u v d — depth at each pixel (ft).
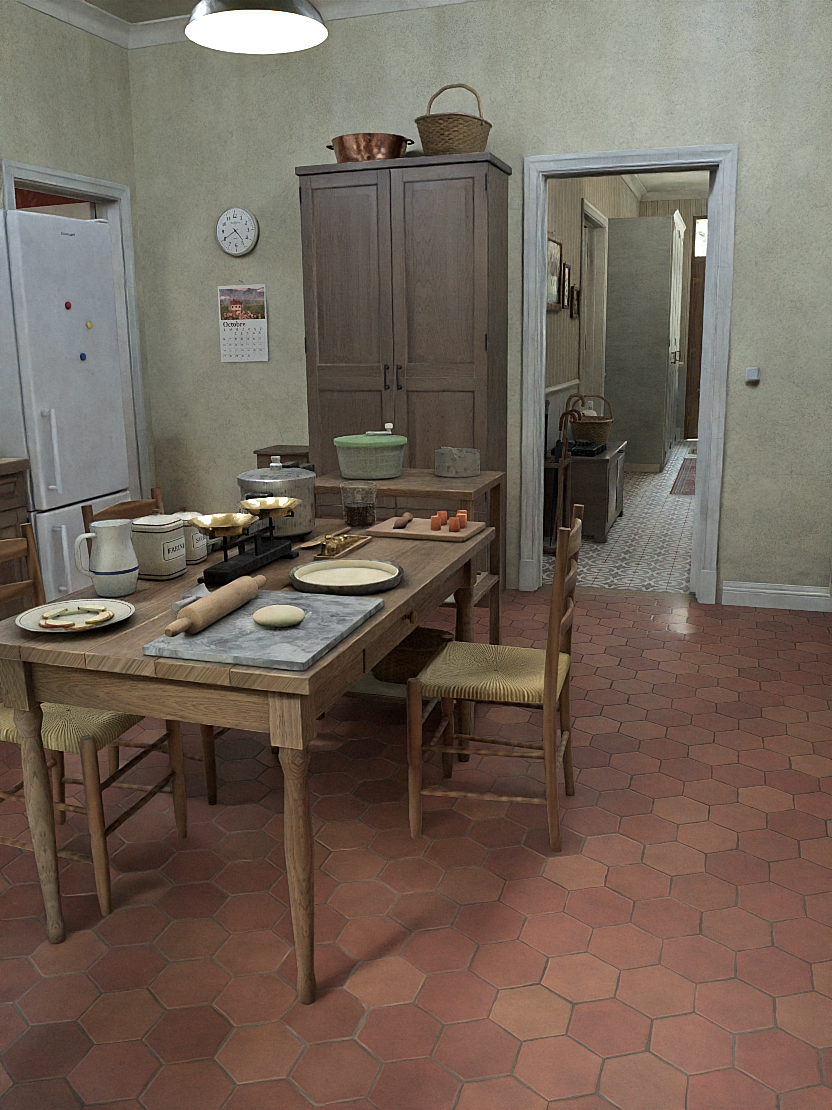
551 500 20.622
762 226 14.279
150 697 6.255
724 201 14.342
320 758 10.239
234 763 10.144
